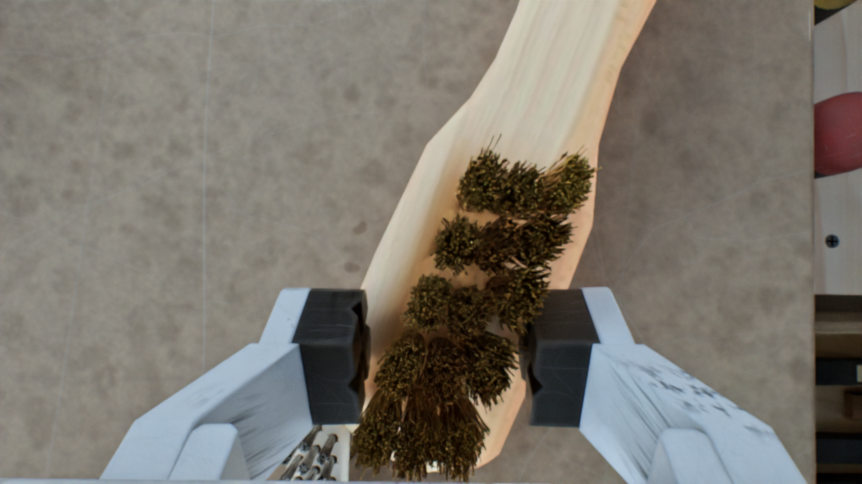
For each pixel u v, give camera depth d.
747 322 0.122
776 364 0.122
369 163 0.125
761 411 0.121
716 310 0.122
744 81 0.124
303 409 0.092
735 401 0.122
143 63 0.126
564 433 0.122
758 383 0.122
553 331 0.088
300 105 0.125
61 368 0.124
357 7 0.126
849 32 0.329
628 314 0.123
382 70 0.125
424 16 0.126
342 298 0.097
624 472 0.086
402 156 0.125
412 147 0.125
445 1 0.126
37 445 0.124
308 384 0.092
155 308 0.124
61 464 0.124
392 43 0.125
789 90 0.124
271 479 0.123
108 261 0.125
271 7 0.126
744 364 0.122
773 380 0.122
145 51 0.126
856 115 0.223
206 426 0.072
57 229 0.125
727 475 0.064
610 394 0.084
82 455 0.124
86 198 0.125
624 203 0.123
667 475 0.066
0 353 0.125
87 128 0.126
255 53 0.126
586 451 0.122
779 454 0.066
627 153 0.124
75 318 0.125
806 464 0.121
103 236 0.125
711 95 0.124
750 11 0.124
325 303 0.096
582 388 0.090
